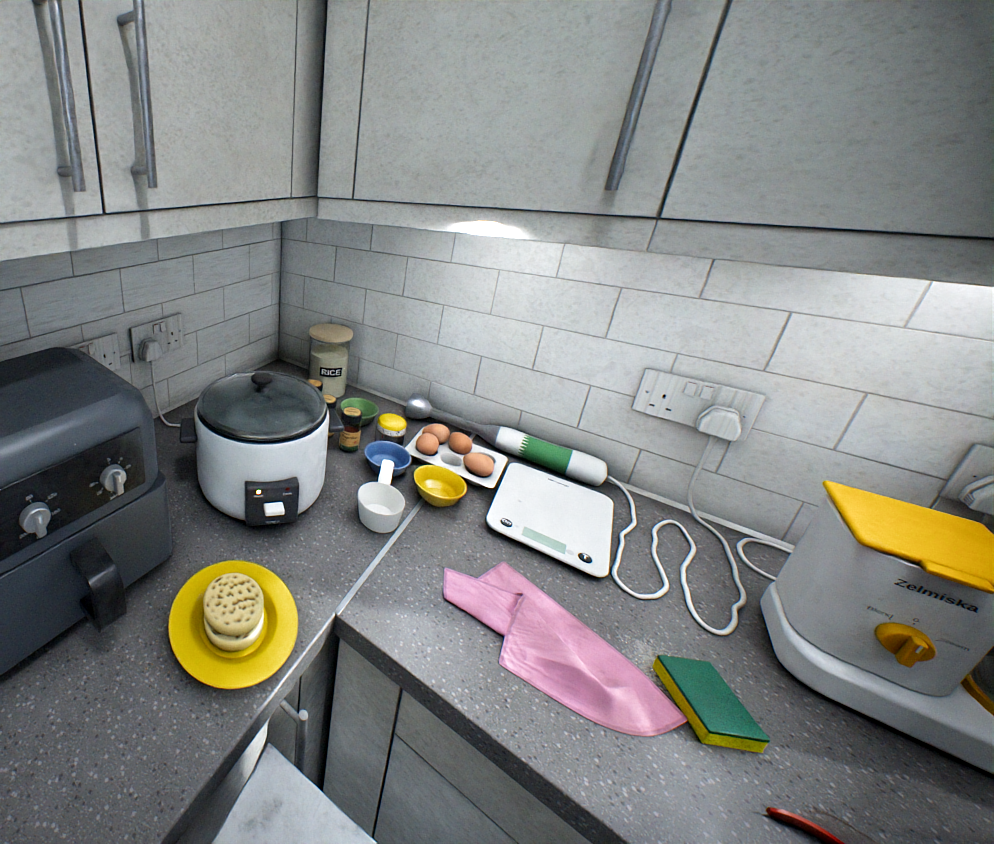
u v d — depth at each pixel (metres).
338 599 0.631
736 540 0.731
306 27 0.707
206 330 1.147
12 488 0.463
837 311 0.621
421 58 0.623
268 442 0.708
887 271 0.405
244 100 0.649
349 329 1.153
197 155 0.610
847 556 0.490
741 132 0.440
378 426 0.968
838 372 0.634
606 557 0.678
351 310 1.181
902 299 0.581
